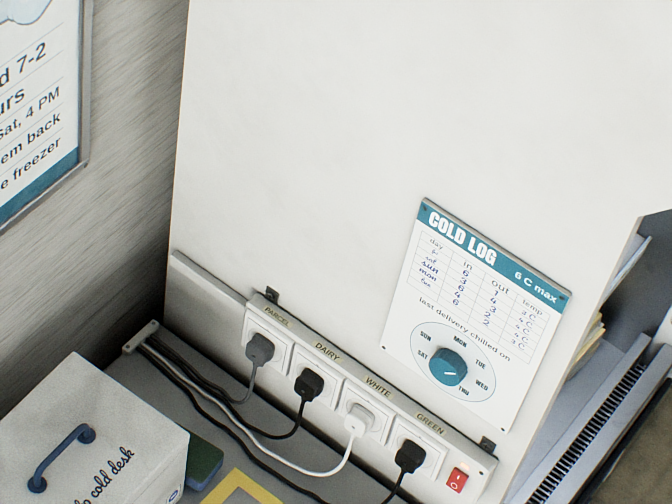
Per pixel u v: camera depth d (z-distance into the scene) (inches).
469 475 76.21
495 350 69.72
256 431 84.46
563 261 63.33
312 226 73.62
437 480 80.87
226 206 77.45
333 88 66.05
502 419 72.80
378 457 83.36
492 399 72.30
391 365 76.75
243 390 86.35
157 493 76.63
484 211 64.65
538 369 69.06
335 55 64.58
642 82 54.35
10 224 69.53
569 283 63.95
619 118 56.22
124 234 82.59
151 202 83.19
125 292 87.41
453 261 67.63
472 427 75.52
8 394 81.54
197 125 74.60
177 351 87.47
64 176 71.54
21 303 76.55
